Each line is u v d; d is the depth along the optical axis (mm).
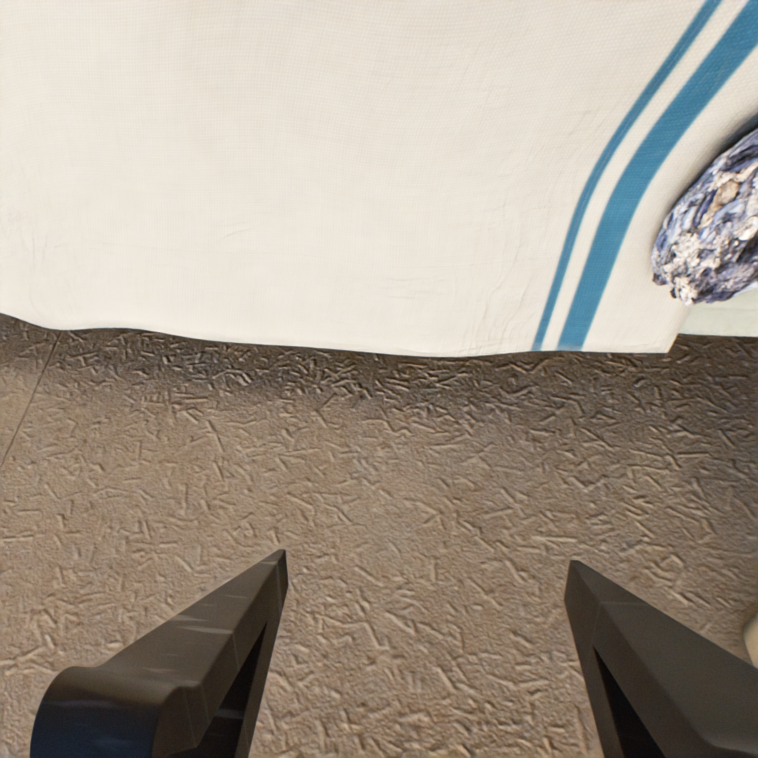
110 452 528
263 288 494
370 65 382
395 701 396
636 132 382
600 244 427
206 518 483
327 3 366
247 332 524
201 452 522
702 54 356
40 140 450
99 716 107
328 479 497
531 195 415
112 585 454
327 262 471
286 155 425
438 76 380
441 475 493
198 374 575
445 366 560
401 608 431
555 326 472
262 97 405
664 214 408
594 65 364
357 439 519
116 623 437
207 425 539
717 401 518
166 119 424
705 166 388
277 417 539
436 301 476
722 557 439
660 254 408
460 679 401
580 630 143
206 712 123
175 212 466
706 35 352
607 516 463
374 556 455
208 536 474
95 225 485
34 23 401
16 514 496
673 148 384
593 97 374
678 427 506
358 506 481
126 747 104
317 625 427
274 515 481
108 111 428
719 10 346
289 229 459
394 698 397
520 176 408
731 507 461
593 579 139
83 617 441
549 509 469
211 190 451
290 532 471
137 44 398
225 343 597
